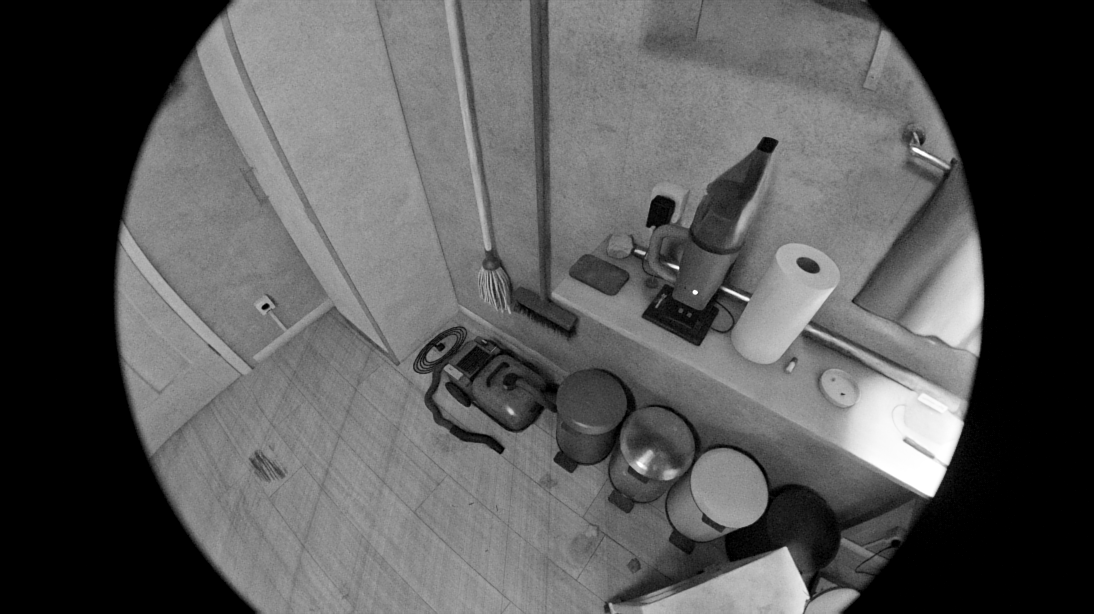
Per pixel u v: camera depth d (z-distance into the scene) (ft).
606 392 4.311
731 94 2.065
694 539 4.193
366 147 3.921
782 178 2.183
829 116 1.816
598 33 2.297
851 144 1.827
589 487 4.778
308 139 3.373
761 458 4.067
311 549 4.217
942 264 1.613
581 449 4.532
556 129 3.001
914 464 1.899
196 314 4.841
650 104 2.407
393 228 4.732
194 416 5.346
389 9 3.199
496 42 2.793
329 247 4.105
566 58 2.546
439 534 4.406
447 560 4.209
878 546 3.667
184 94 3.561
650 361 4.216
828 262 1.992
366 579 4.032
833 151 1.909
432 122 3.897
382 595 3.925
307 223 3.980
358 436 5.242
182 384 5.001
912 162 1.669
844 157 1.890
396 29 3.319
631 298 2.830
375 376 5.907
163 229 4.040
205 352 5.169
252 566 3.984
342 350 6.240
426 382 5.832
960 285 1.575
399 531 4.416
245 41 2.520
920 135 1.553
